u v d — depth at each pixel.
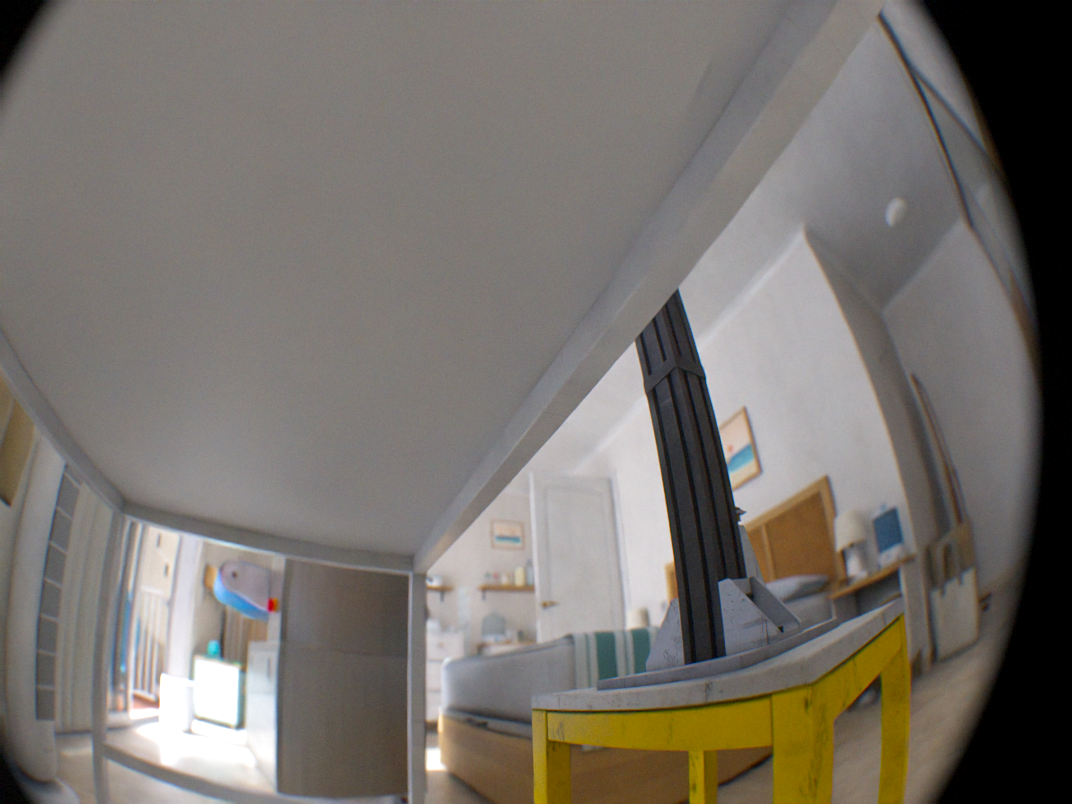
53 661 0.536
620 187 0.274
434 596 4.603
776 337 2.480
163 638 2.542
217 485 0.684
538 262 0.332
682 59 0.195
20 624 0.461
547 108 0.231
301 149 0.242
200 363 0.411
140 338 0.368
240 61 0.185
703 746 0.241
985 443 1.542
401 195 0.280
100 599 0.668
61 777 0.474
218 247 0.296
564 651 1.169
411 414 0.505
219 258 0.305
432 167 0.264
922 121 1.272
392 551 0.978
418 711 0.864
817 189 1.971
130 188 0.232
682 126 0.231
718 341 3.049
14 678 0.393
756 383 2.638
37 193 0.196
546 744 0.422
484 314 0.378
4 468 0.451
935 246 1.998
